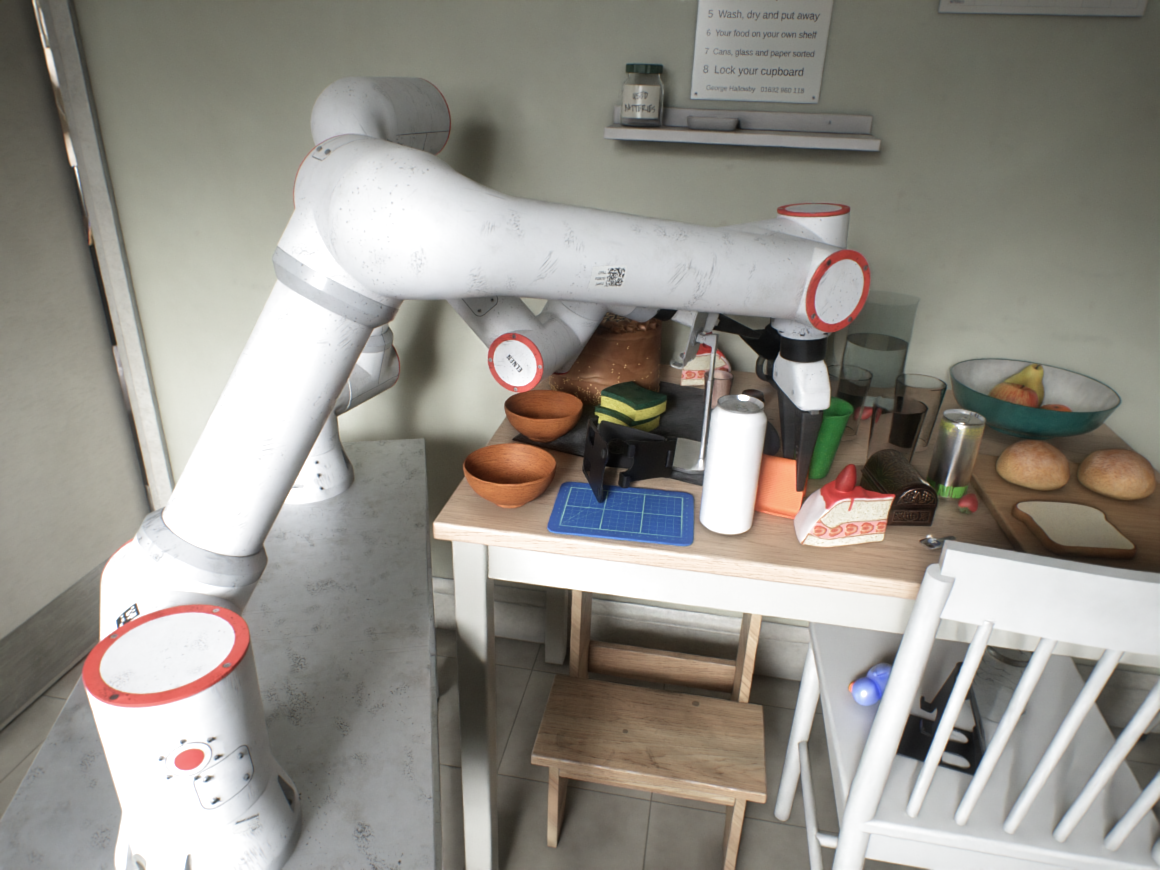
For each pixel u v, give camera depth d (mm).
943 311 1430
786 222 852
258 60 1468
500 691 1742
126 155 1593
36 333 1574
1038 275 1376
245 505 688
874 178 1360
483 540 967
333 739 802
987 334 1432
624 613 1819
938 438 1051
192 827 610
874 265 1419
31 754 1545
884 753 866
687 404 1345
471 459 1027
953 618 754
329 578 1056
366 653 922
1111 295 1368
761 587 958
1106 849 904
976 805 954
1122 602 702
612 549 938
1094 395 1295
